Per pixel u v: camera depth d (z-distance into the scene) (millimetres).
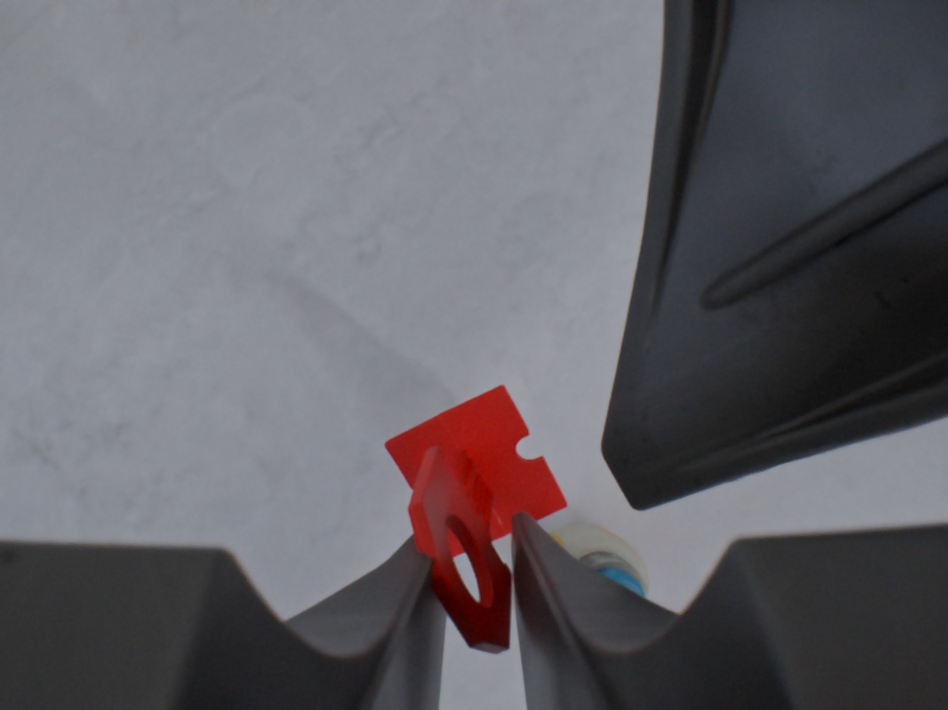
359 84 238
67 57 241
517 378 225
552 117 236
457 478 140
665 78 85
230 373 225
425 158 235
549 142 235
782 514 218
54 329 227
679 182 93
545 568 97
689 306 99
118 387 225
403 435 153
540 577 95
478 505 139
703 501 219
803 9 79
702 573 216
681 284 99
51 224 232
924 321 80
